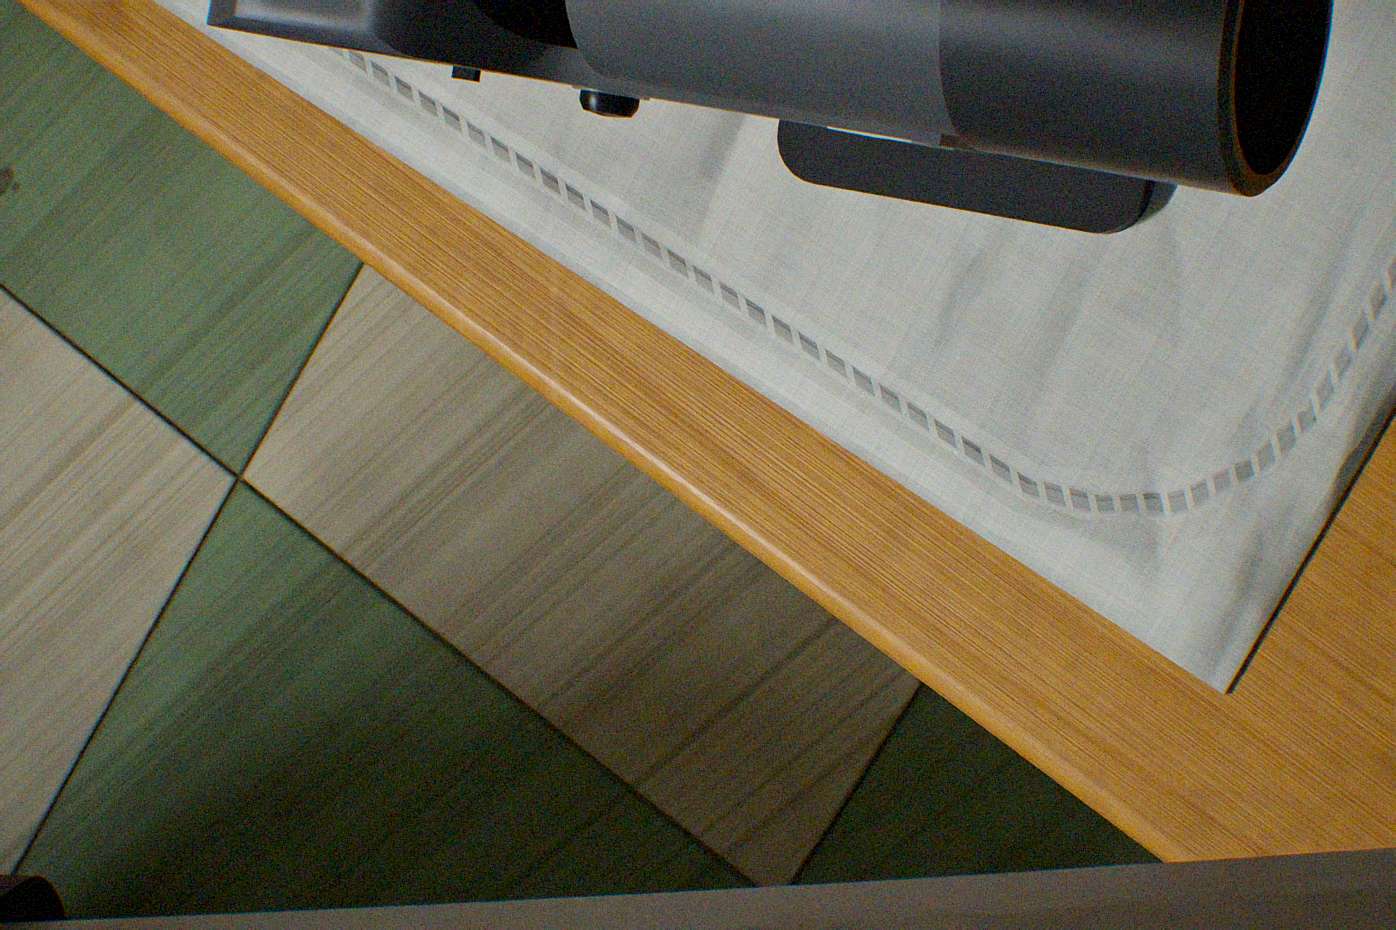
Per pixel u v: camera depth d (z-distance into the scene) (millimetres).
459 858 1505
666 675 1465
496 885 1498
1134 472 434
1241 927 105
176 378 1565
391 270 479
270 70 485
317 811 1535
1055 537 438
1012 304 440
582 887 1481
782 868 1443
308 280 1536
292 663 1540
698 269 458
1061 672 439
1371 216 421
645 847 1469
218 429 1555
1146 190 431
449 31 362
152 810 1570
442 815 1509
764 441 456
